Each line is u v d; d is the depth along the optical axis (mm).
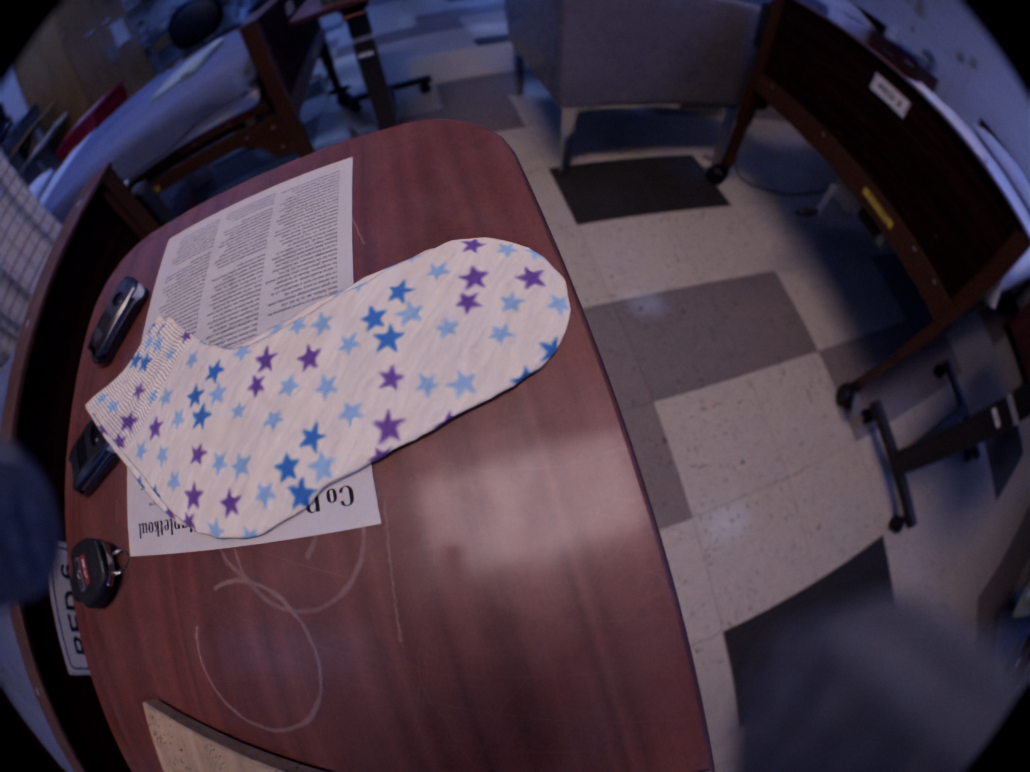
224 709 118
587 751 115
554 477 158
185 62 885
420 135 245
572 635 135
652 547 145
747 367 1023
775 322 1071
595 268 1159
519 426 166
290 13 824
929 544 760
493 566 146
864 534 816
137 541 148
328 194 226
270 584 144
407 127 250
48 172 826
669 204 1255
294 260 207
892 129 487
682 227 1214
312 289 197
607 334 1077
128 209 300
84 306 241
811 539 835
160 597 138
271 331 187
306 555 149
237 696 122
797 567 813
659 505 907
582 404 168
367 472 161
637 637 132
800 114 755
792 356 1028
